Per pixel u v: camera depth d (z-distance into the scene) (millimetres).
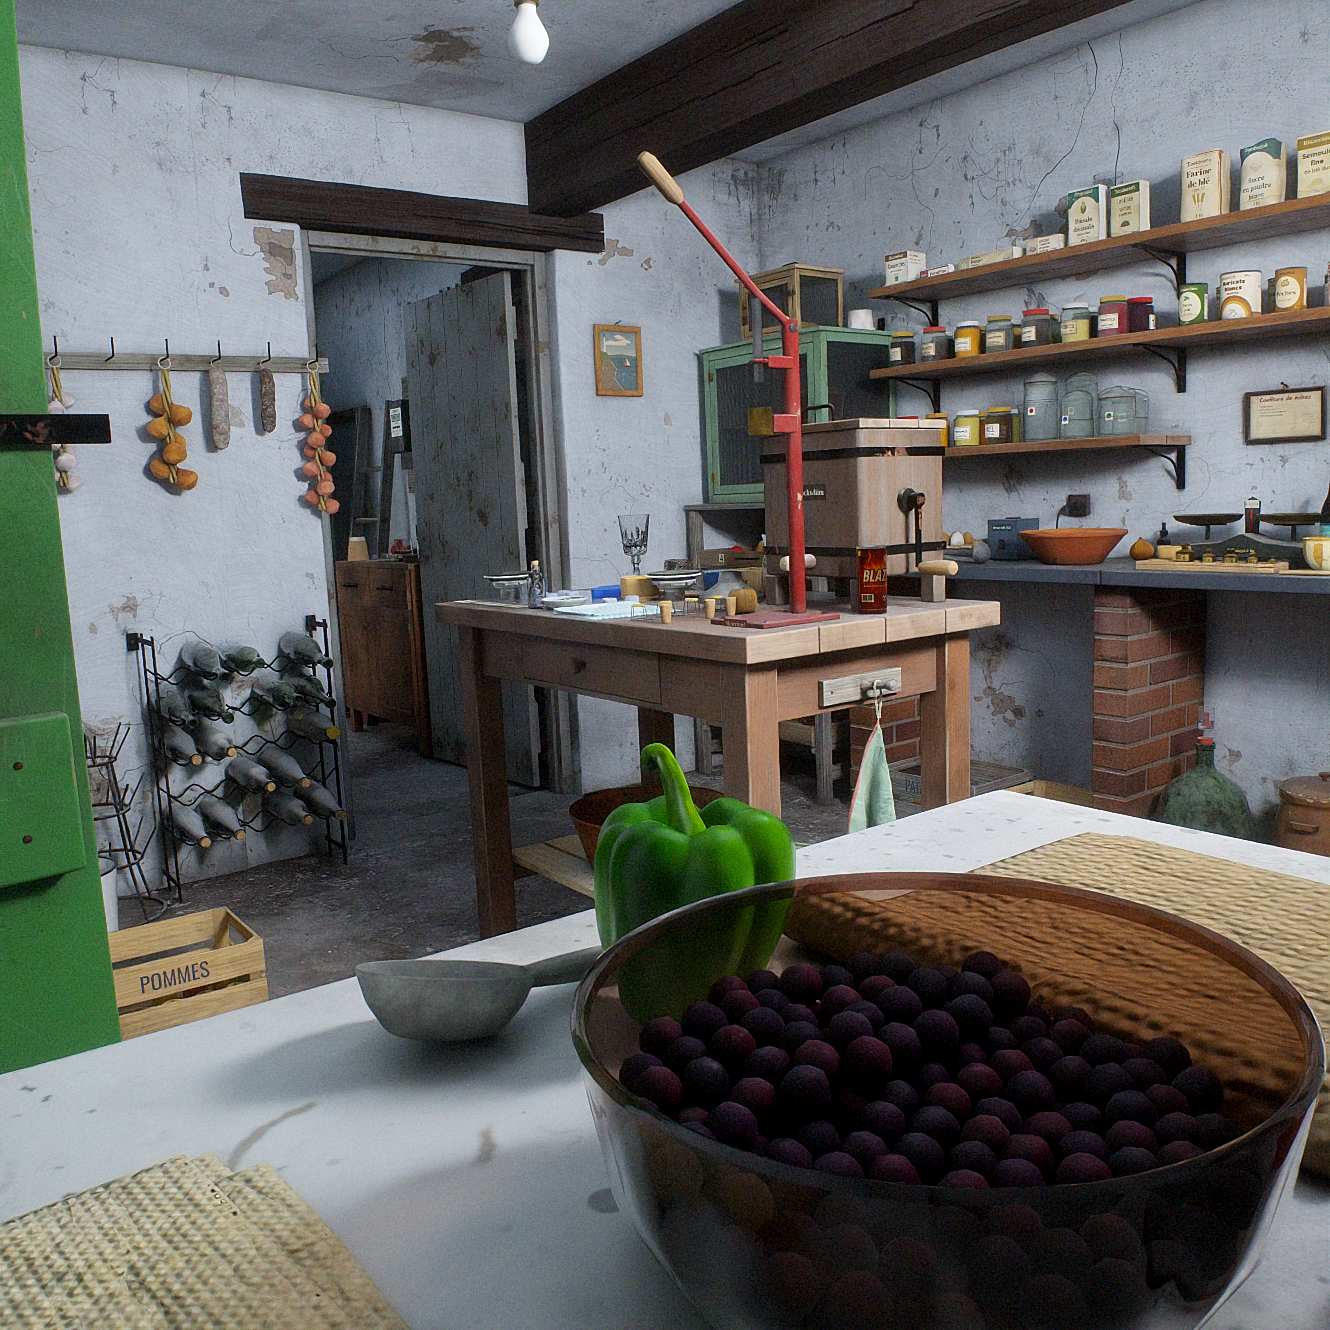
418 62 3276
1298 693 3067
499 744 2720
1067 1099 348
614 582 4261
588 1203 366
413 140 3643
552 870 2645
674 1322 310
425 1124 418
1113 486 3437
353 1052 477
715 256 4408
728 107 3057
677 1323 309
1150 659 3090
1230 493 3150
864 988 393
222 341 3350
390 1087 446
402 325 5584
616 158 3476
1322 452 2939
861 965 413
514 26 1646
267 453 3462
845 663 2058
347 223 3541
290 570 3535
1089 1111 328
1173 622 3138
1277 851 676
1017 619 3776
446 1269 336
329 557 3673
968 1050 362
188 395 3307
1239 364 3086
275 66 3244
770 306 1941
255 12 2861
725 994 393
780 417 1964
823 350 3839
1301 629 3039
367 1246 348
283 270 3438
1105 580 2986
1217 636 3233
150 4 2770
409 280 5476
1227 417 3131
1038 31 2463
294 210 3439
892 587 3790
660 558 4376
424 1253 344
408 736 5509
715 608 2296
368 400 6011
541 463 4133
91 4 2744
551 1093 437
